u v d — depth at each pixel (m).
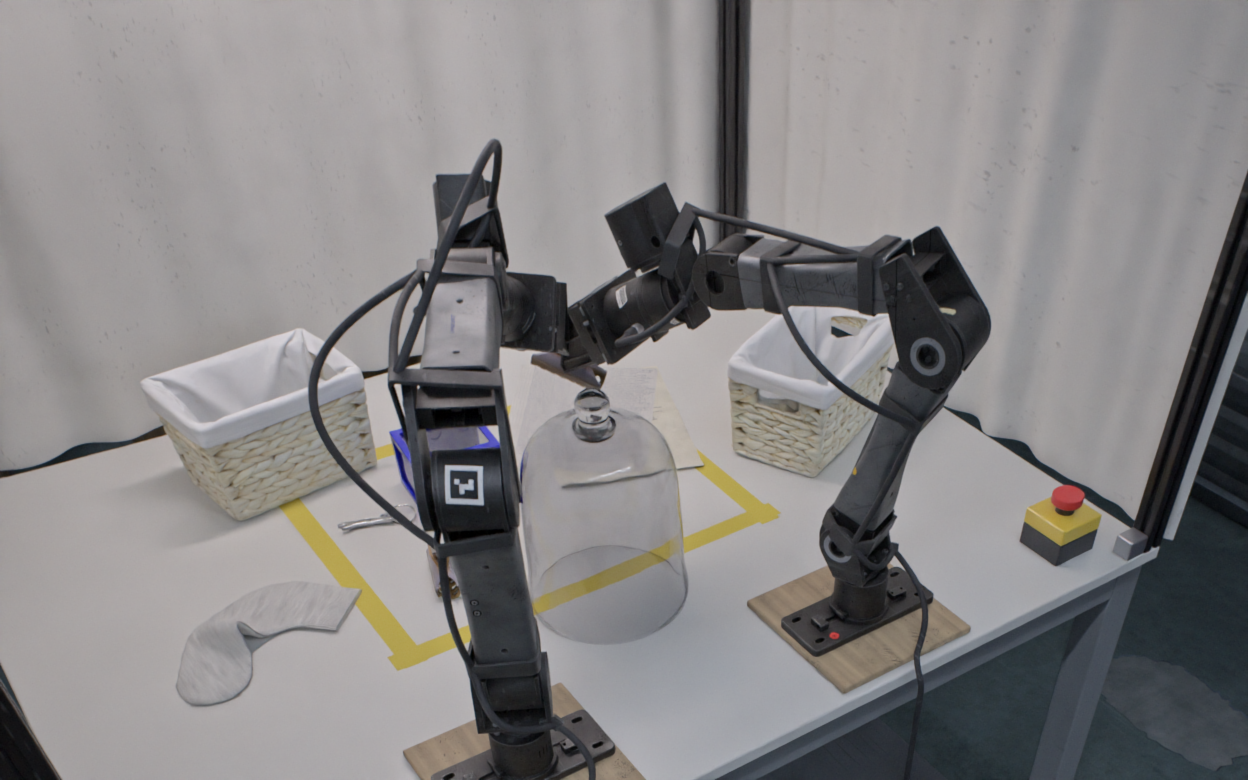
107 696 1.390
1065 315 1.595
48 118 1.500
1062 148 1.493
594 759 1.304
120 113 1.536
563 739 1.319
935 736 2.645
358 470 1.694
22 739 0.832
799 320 1.755
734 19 1.850
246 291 1.716
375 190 1.746
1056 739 1.843
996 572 1.557
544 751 1.262
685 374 1.898
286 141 1.655
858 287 1.172
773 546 1.595
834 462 1.731
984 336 1.193
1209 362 1.392
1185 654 2.831
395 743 1.342
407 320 1.887
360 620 1.486
